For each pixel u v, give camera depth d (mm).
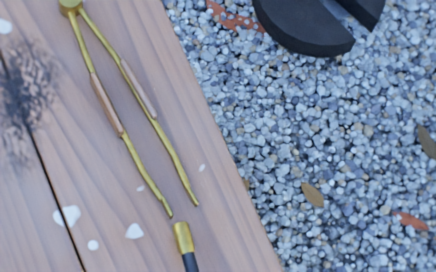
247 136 1570
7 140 712
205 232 703
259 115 1594
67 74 734
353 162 1574
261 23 1633
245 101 1596
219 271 695
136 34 751
